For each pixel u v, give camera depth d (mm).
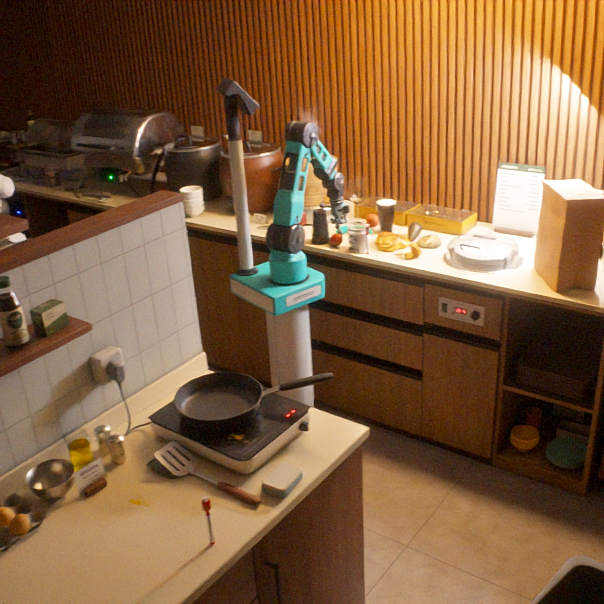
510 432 3147
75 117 4903
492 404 2941
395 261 2967
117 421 1988
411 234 3153
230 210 3645
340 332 3307
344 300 3219
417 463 3147
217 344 3885
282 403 1943
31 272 1679
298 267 2735
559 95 2918
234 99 2588
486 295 2784
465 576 2535
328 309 3297
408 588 2505
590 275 2573
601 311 2477
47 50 4836
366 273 3085
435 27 3116
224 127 4101
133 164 3985
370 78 3412
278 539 1712
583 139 2912
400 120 3402
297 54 3611
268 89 3807
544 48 2866
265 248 3399
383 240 3087
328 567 1962
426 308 2964
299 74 3650
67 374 1830
